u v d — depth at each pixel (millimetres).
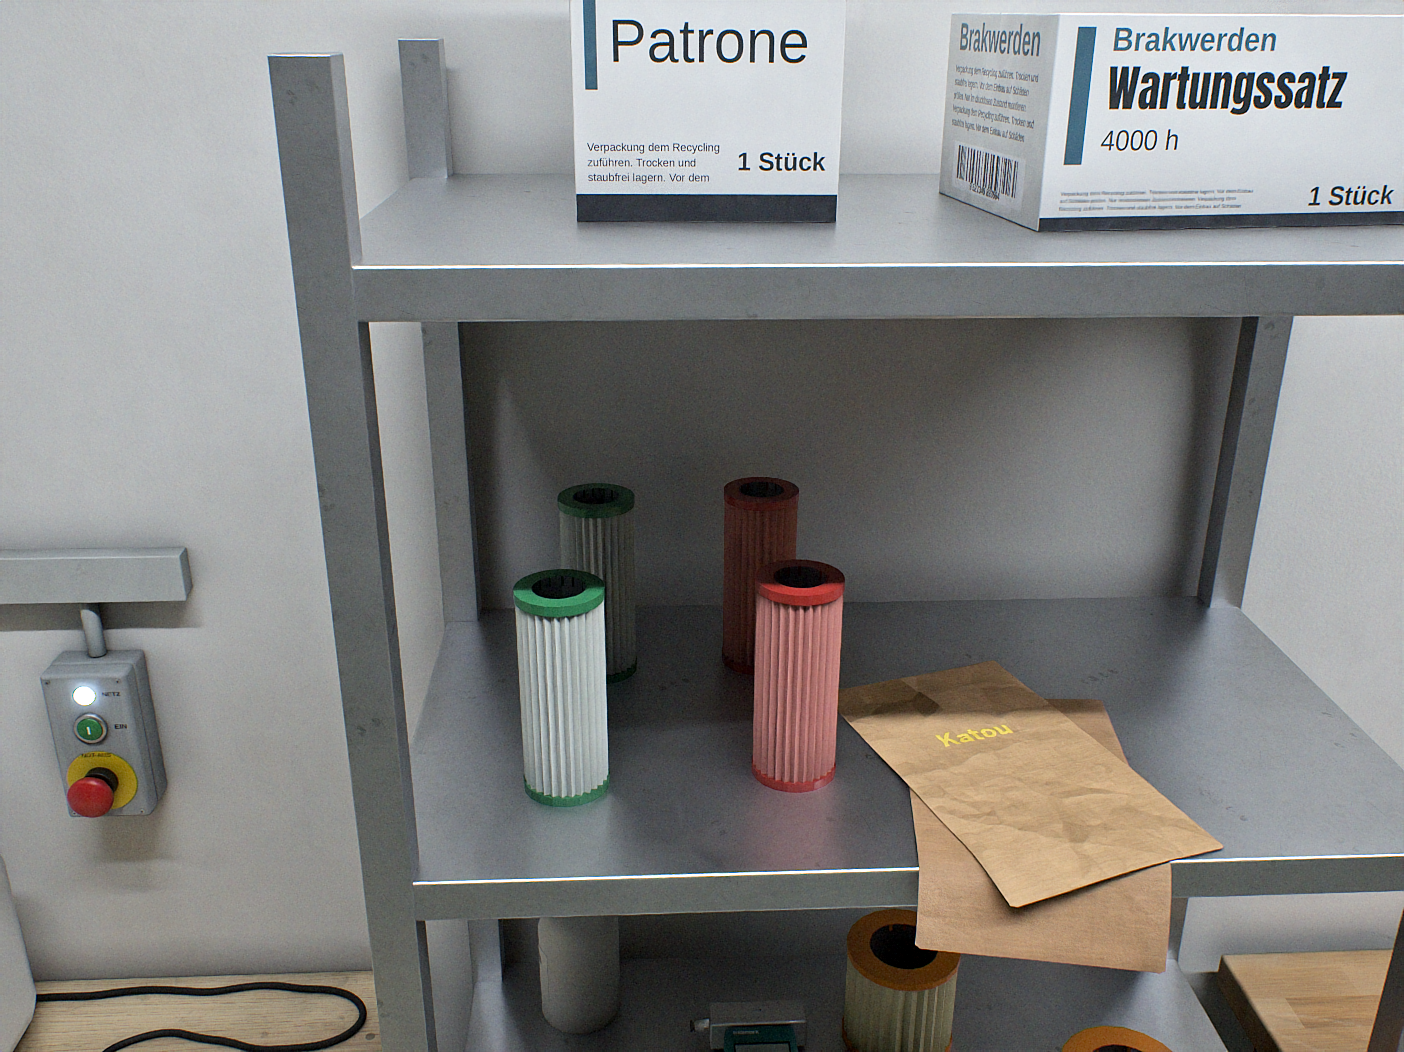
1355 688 1266
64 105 1001
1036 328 1111
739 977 1290
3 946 1167
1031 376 1127
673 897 806
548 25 998
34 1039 1234
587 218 784
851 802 876
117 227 1038
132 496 1124
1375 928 1381
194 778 1234
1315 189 775
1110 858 814
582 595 828
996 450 1151
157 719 1208
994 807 867
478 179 979
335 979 1313
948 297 671
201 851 1265
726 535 1023
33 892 1273
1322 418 1156
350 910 1301
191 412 1099
